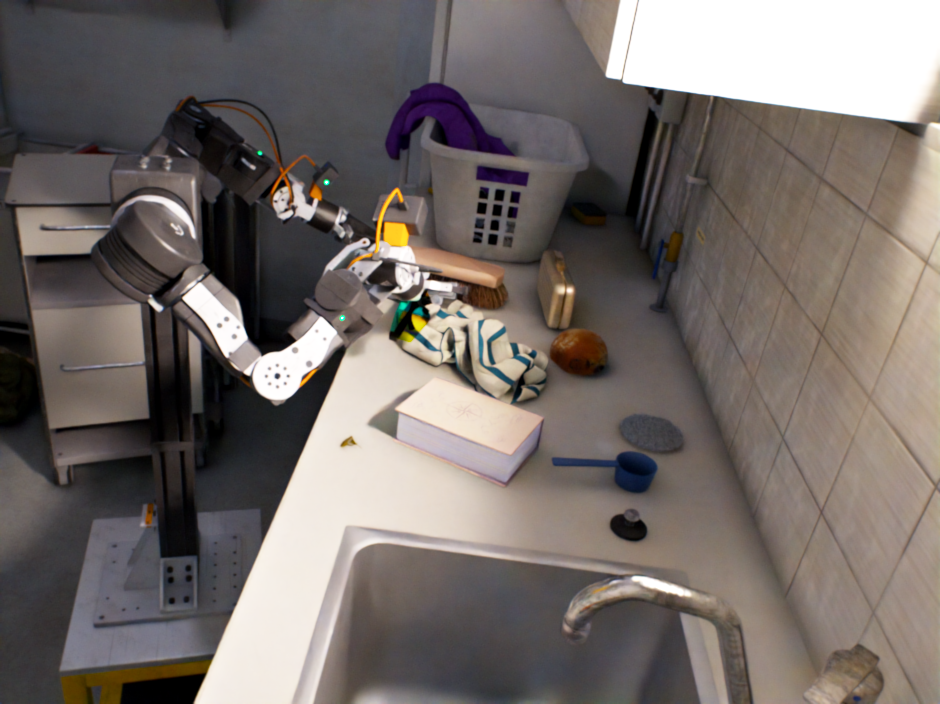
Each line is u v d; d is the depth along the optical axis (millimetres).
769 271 1148
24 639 1853
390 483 1050
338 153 2882
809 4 733
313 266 3094
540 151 2119
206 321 983
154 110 2851
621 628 992
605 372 1399
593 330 1547
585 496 1076
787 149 1144
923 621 678
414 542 955
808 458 940
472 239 1782
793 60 756
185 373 1224
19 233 1933
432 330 1355
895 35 741
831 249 955
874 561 767
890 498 754
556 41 2062
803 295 1018
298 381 1011
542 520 1021
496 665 1033
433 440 1105
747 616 914
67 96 2847
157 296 1000
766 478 1056
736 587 955
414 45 2693
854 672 625
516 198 1946
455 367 1349
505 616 995
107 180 2109
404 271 1071
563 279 1507
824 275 965
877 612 750
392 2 2635
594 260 1894
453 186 1714
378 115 2809
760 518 1057
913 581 700
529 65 2093
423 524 986
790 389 1018
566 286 1485
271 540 928
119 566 1445
